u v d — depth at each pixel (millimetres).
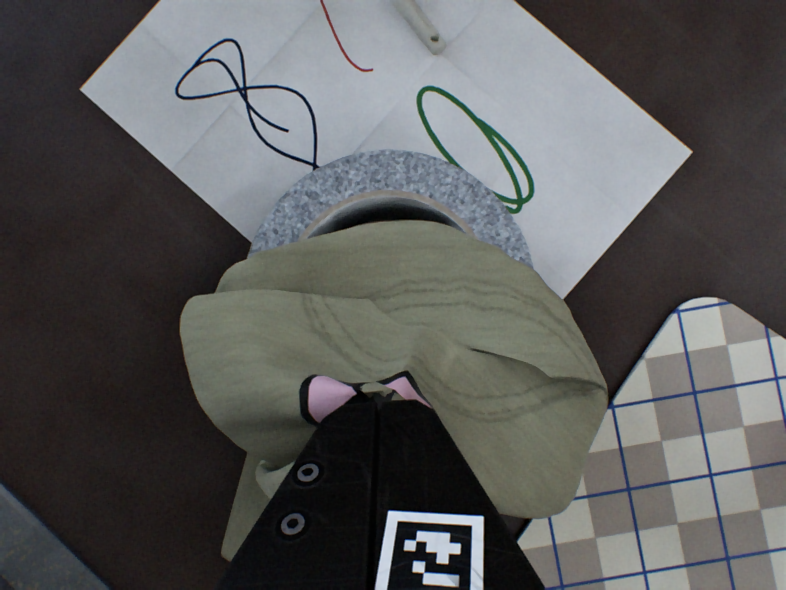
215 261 264
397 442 147
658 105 263
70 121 268
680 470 253
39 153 268
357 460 144
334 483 138
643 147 262
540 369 189
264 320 198
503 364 202
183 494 260
